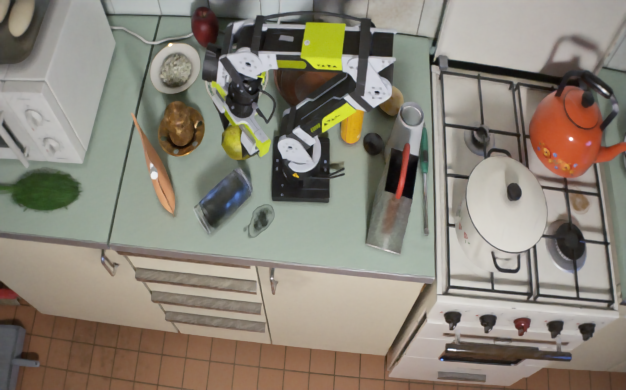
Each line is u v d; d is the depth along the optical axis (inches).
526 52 51.84
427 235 46.44
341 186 48.35
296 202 47.73
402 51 53.88
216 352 76.79
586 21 47.14
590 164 47.69
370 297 53.87
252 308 58.68
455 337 51.31
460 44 52.30
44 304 69.68
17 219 46.75
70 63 43.56
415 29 53.93
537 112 49.10
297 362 76.54
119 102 51.24
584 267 47.70
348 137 48.93
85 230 46.48
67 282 60.00
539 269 47.56
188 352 76.69
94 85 48.97
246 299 58.13
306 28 34.99
